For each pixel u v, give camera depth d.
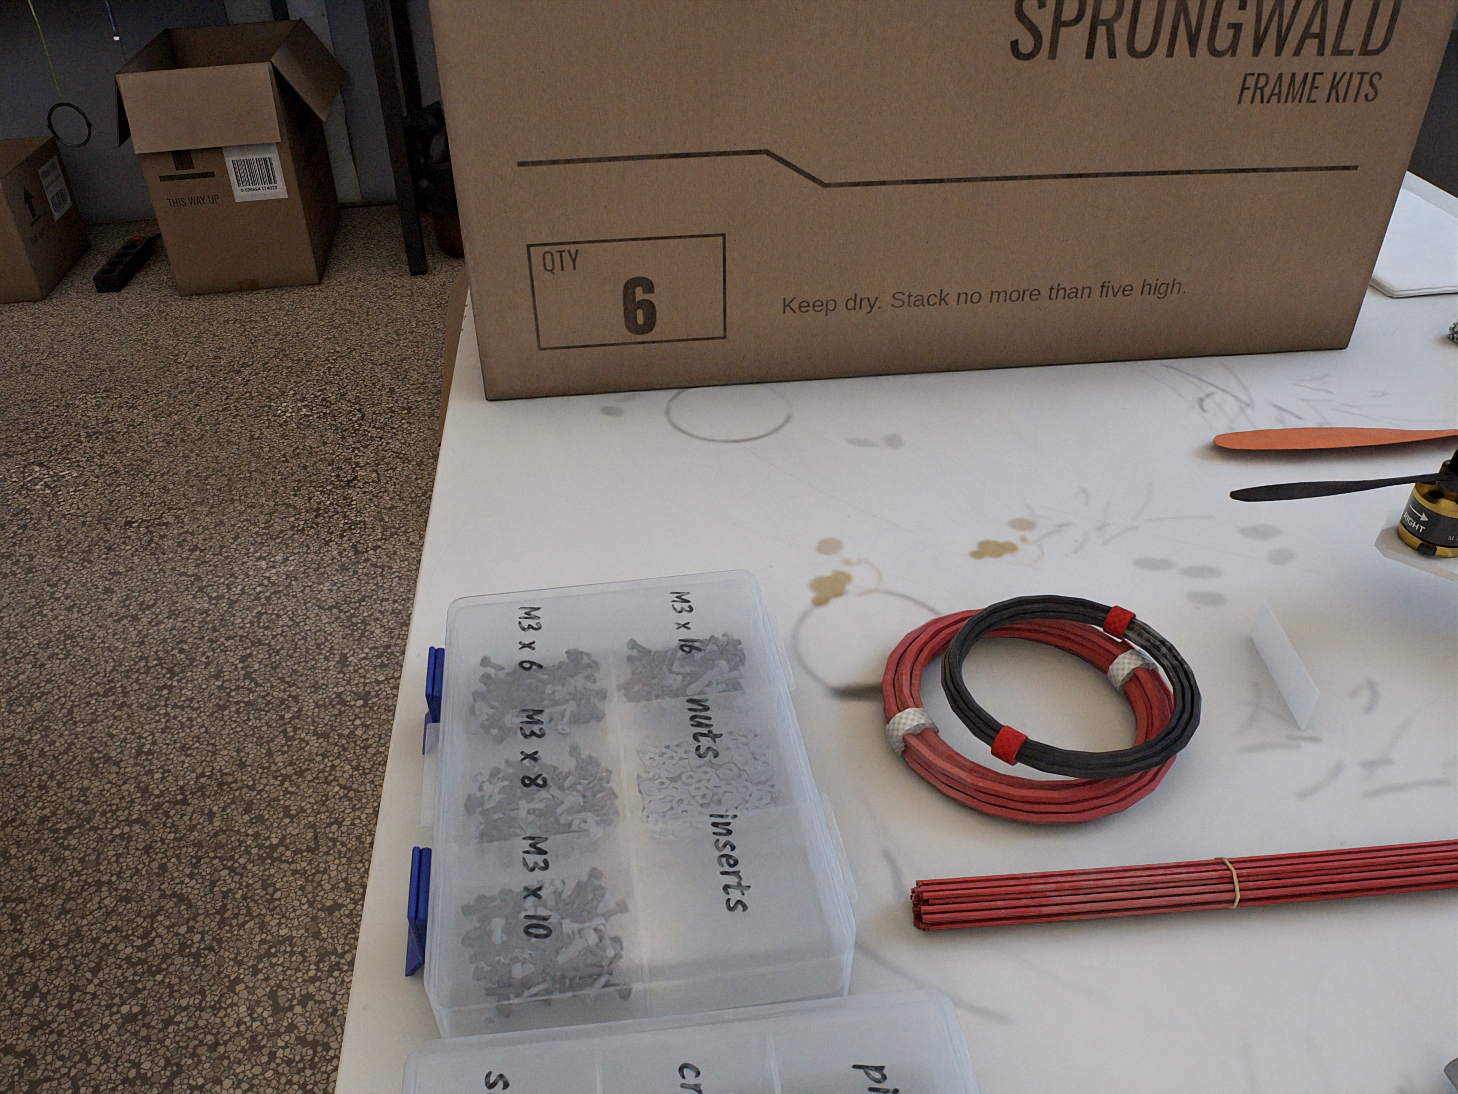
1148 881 0.343
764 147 0.555
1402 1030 0.314
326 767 1.398
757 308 0.606
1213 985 0.328
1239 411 0.605
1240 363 0.651
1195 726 0.381
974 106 0.553
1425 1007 0.319
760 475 0.557
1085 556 0.500
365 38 2.846
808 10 0.518
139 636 1.605
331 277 2.668
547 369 0.613
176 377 2.262
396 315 2.485
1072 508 0.531
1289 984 0.327
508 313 0.591
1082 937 0.342
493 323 0.593
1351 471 0.555
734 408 0.612
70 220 2.760
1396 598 0.473
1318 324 0.651
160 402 2.177
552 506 0.537
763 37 0.523
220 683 1.524
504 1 0.501
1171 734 0.377
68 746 1.428
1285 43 0.550
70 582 1.711
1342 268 0.630
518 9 0.503
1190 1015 0.320
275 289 2.616
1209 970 0.332
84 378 2.267
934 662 0.445
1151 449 0.574
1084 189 0.585
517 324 0.595
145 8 2.722
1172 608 0.470
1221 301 0.634
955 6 0.524
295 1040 1.100
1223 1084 0.303
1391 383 0.630
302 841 1.304
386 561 1.746
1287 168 0.590
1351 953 0.335
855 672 0.441
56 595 1.685
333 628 1.617
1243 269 0.624
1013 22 0.531
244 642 1.593
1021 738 0.372
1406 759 0.399
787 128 0.550
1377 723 0.414
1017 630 0.448
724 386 0.633
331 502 1.882
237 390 2.211
